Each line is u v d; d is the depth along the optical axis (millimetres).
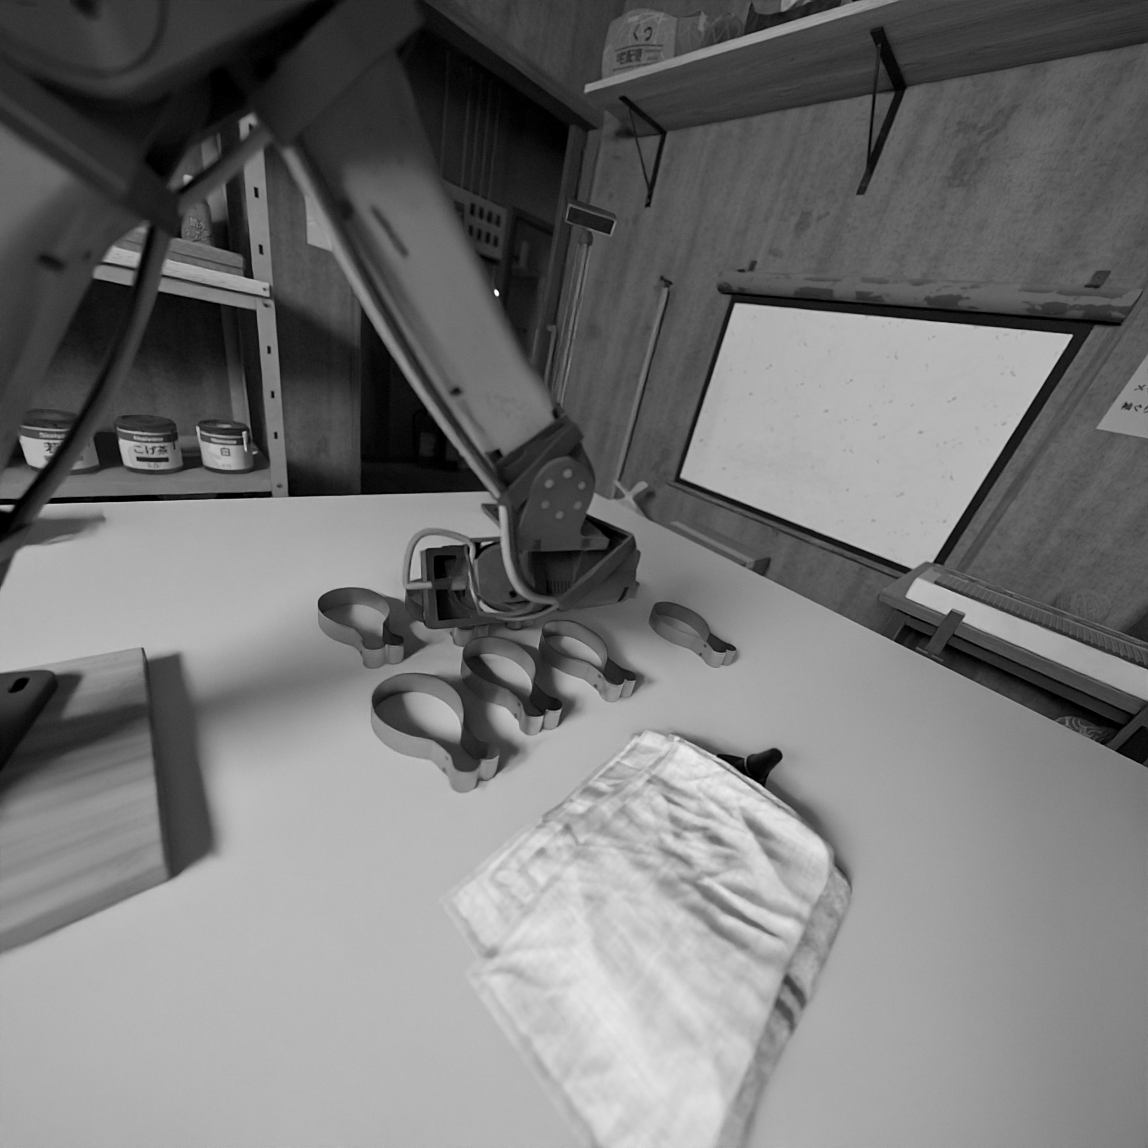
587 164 1870
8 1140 165
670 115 1520
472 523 796
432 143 2766
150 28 137
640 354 1861
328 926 241
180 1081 185
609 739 404
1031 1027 268
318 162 180
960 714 565
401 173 191
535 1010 216
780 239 1422
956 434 1192
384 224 197
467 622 410
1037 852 390
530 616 346
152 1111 177
